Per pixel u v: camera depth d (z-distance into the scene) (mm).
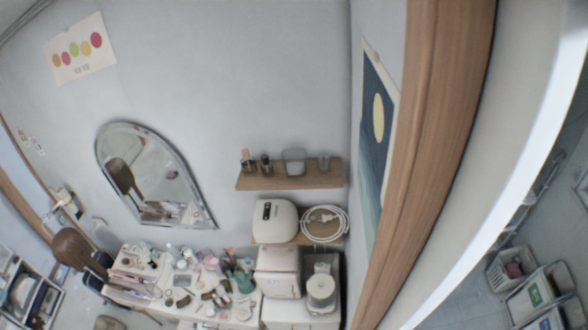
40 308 1561
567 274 1024
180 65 767
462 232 242
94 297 1871
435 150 236
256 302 1216
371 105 478
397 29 267
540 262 1380
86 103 864
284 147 962
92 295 1886
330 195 1112
